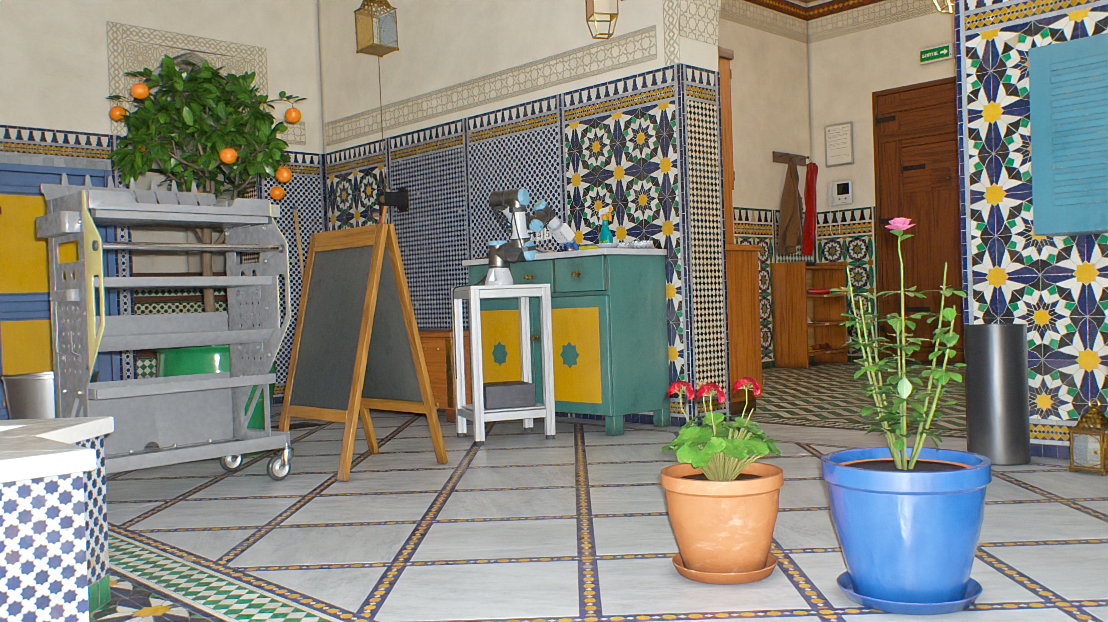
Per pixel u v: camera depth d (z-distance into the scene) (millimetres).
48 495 1566
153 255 8294
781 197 8365
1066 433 3415
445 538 2581
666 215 4662
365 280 3636
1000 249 3554
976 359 3384
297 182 6698
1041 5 3424
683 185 4582
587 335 4481
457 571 2254
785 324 8157
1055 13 3392
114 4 5866
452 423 5110
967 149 3627
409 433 4767
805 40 8667
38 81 5565
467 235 5738
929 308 7986
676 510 2116
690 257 4600
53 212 3323
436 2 5875
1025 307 3498
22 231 5498
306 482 3503
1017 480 3078
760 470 2235
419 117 6032
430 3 5917
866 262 8362
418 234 6082
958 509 1811
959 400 5325
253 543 2602
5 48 5449
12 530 1529
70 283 3238
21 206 5496
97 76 5791
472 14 5639
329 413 3623
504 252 4410
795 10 8560
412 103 6078
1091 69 3099
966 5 3610
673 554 2337
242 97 4301
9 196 5454
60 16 5652
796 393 6015
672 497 2124
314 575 2264
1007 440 3334
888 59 8159
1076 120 3138
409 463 3846
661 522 2675
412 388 3817
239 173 4360
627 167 4828
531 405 4407
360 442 4507
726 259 4972
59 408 3338
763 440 2137
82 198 3133
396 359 3842
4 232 5434
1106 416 3161
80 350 3198
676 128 4600
